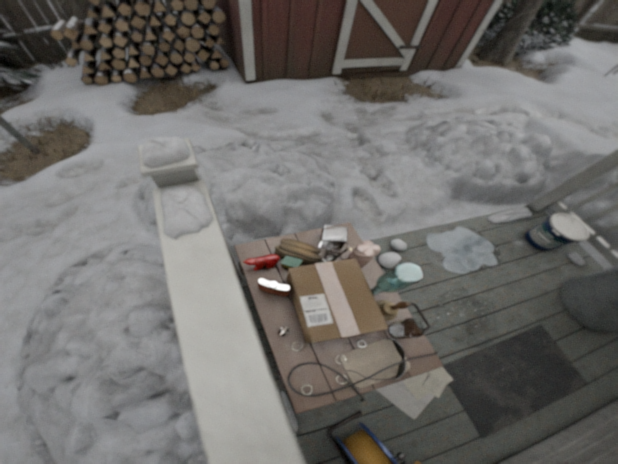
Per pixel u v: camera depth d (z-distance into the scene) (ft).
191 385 1.088
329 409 3.432
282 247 2.843
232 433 0.990
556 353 3.826
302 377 2.252
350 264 2.445
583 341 3.937
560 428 3.223
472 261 4.785
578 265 4.775
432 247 4.949
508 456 3.058
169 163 1.578
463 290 4.461
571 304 4.167
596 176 4.218
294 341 2.428
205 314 1.267
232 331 1.224
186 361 1.143
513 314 4.217
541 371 3.676
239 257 2.924
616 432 2.712
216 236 1.525
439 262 4.774
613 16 13.281
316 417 3.374
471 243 5.018
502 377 3.641
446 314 4.215
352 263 2.451
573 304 4.131
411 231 5.163
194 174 1.723
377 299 2.675
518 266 4.751
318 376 2.258
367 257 2.530
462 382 3.608
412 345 2.416
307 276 2.369
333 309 2.194
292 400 2.146
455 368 3.725
